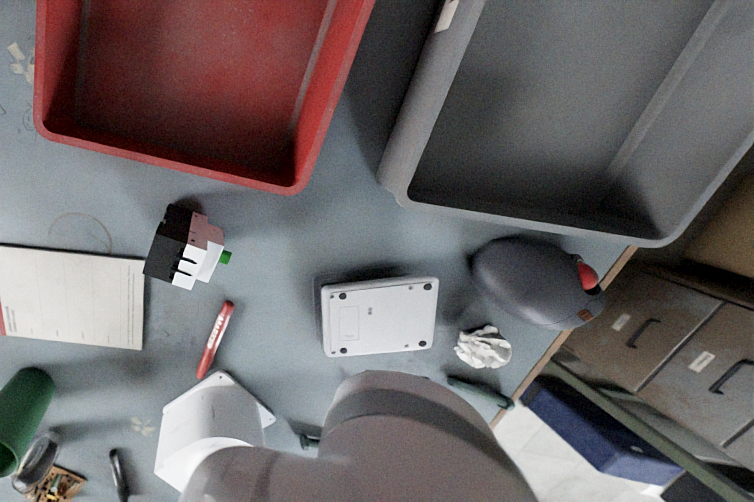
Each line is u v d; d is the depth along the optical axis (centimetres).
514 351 36.9
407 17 25.9
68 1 24.5
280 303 36.6
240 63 27.7
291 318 37.3
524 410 136.5
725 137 23.1
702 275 108.9
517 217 25.4
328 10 25.8
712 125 23.7
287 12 26.2
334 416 13.3
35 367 42.8
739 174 97.6
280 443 45.0
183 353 40.2
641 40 25.3
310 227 33.0
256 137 29.9
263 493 9.2
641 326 98.9
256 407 40.8
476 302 34.9
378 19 26.1
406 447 9.7
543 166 29.1
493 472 9.1
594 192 29.6
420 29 26.2
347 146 29.9
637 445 103.0
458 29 22.2
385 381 15.8
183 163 25.5
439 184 30.3
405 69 27.3
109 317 38.3
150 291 37.2
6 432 34.4
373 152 29.9
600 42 25.5
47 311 38.6
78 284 36.9
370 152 29.9
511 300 30.2
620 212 27.9
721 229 100.4
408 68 27.2
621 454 99.1
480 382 38.8
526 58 26.2
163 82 28.7
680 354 92.3
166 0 26.4
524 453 145.6
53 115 26.5
